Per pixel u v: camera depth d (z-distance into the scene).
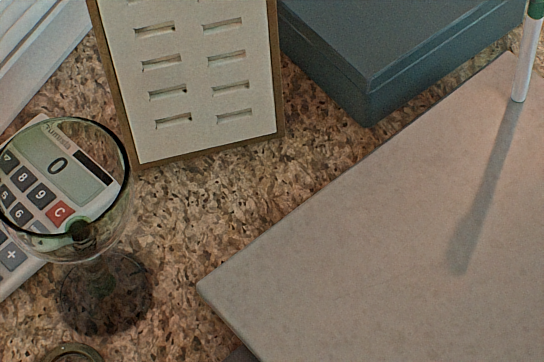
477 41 0.866
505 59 0.829
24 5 0.857
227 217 0.813
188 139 0.822
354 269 0.738
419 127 0.799
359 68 0.797
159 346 0.758
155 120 0.803
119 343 0.761
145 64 0.748
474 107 0.806
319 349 0.707
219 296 0.732
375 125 0.851
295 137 0.849
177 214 0.816
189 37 0.728
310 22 0.824
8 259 0.780
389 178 0.776
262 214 0.812
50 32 0.911
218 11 0.714
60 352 0.751
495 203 0.760
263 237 0.755
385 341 0.708
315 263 0.742
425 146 0.789
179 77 0.760
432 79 0.859
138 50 0.726
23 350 0.761
